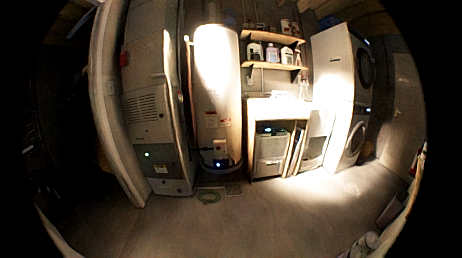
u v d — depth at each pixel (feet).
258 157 3.819
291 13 3.422
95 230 1.348
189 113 4.669
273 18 3.625
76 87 3.266
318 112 3.312
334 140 3.614
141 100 2.455
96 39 1.156
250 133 3.804
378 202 1.228
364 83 2.100
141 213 2.669
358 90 2.346
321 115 3.360
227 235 2.279
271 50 3.621
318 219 2.095
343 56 2.350
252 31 3.259
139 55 2.139
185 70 4.084
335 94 3.316
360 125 2.664
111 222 1.937
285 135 3.601
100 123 1.889
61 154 2.260
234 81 3.233
